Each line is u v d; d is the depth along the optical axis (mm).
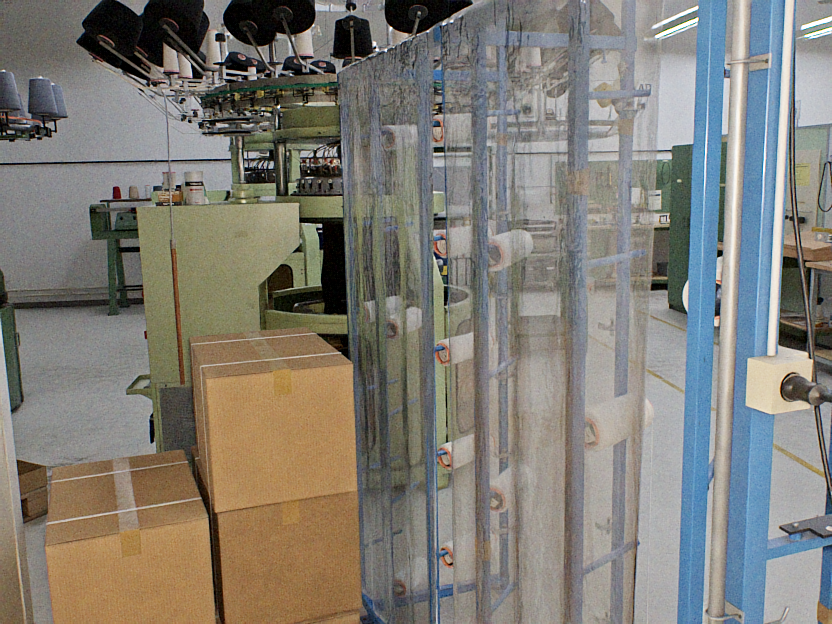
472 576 3323
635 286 11432
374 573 3366
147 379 4589
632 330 8317
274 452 2203
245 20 3289
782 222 1049
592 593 3167
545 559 3454
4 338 5708
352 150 4328
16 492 2396
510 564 3417
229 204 4070
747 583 1122
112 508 2223
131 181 10607
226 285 4132
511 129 11090
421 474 4154
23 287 10664
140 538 2090
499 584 3182
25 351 7970
